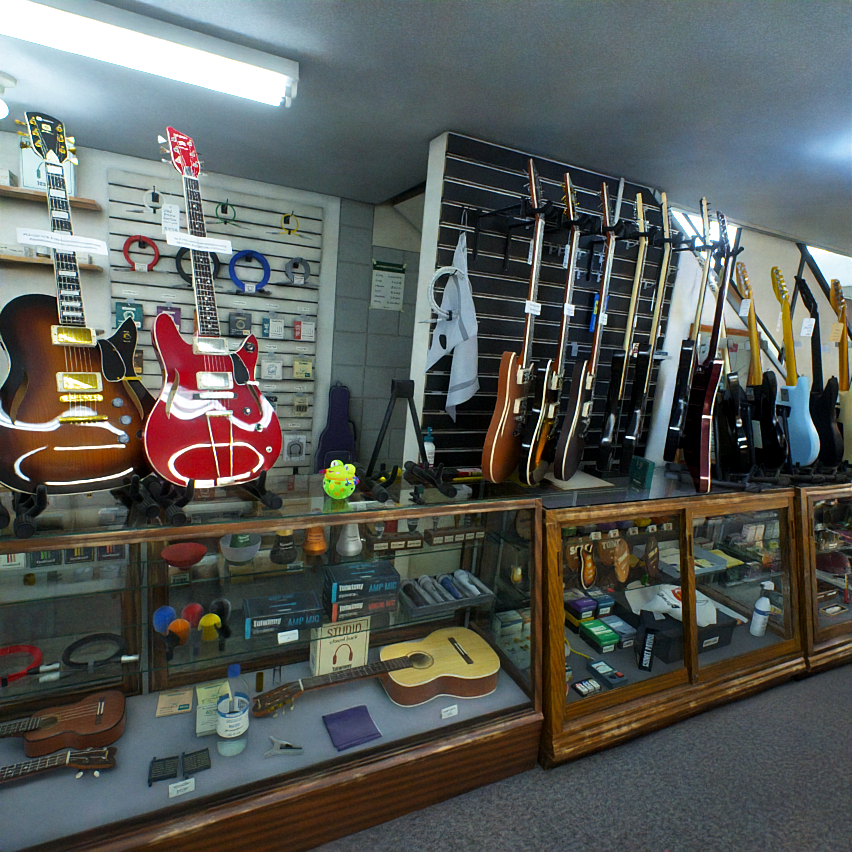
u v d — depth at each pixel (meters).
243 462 1.445
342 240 3.040
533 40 1.209
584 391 1.827
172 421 1.340
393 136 1.921
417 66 1.382
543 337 2.154
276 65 1.397
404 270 3.240
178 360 1.372
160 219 2.613
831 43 1.115
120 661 1.432
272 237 2.855
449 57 1.320
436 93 1.532
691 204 2.458
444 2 1.098
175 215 1.512
